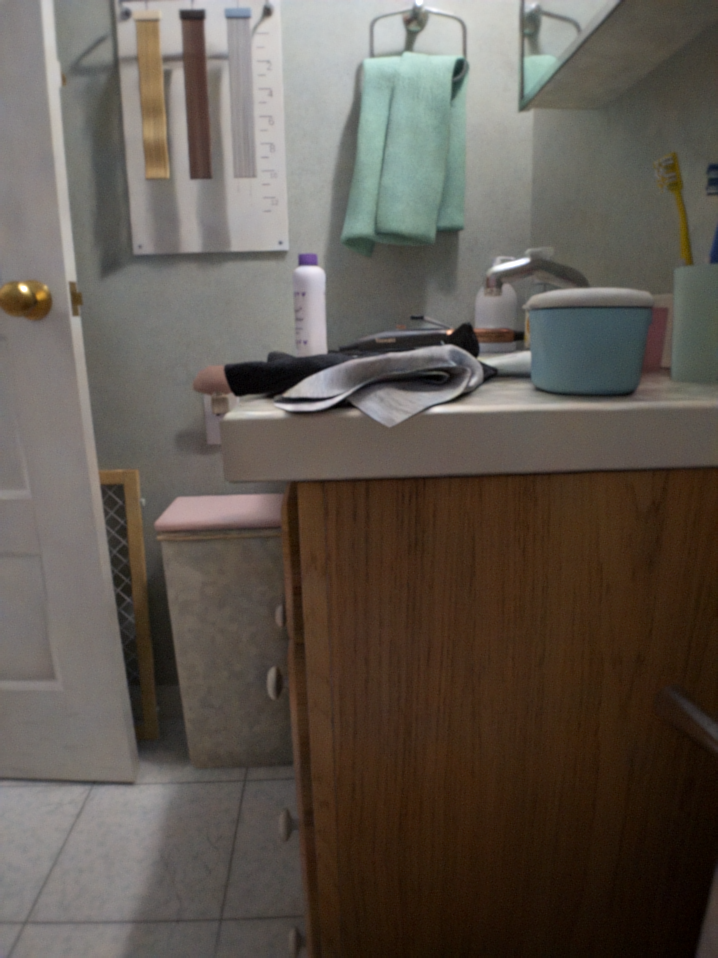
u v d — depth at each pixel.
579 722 0.459
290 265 1.169
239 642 1.145
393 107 1.034
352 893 0.488
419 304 1.199
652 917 0.515
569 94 0.790
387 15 1.034
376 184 1.064
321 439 0.384
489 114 1.121
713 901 0.319
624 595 0.435
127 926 0.872
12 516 1.034
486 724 0.455
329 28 1.071
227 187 1.122
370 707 0.446
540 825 0.481
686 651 0.449
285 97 1.096
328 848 0.475
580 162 0.929
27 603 1.078
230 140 1.102
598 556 0.426
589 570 0.428
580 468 0.398
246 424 0.379
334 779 0.460
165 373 1.205
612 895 0.505
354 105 1.106
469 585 0.426
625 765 0.471
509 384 0.523
